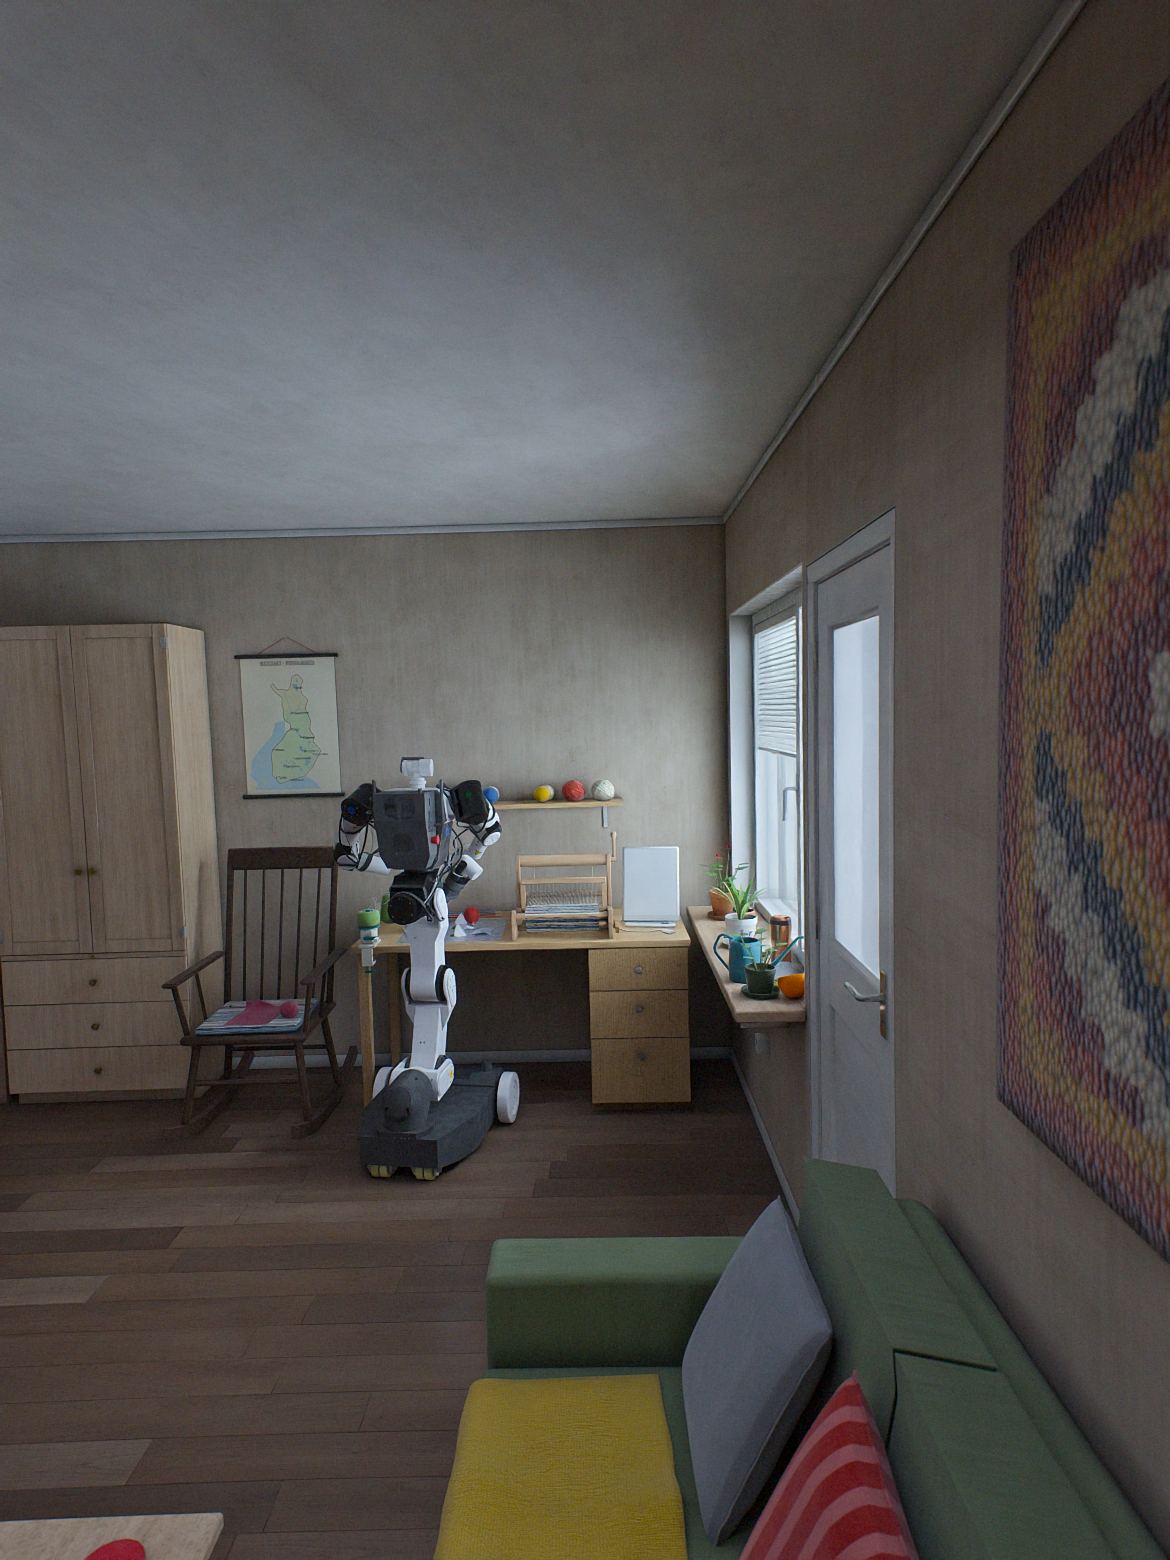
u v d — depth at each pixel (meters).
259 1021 3.841
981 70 1.351
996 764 1.469
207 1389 2.436
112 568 4.414
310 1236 3.111
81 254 1.797
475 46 1.266
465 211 1.663
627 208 1.667
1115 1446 1.204
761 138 1.481
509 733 4.440
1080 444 1.139
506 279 1.920
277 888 4.526
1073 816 1.171
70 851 4.129
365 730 4.453
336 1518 2.042
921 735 1.799
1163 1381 1.094
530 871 4.494
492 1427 1.661
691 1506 1.509
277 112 1.392
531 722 4.433
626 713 4.421
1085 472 1.129
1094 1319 1.238
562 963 4.528
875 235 1.794
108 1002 4.188
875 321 2.039
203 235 1.730
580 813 4.465
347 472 3.380
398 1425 2.289
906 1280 1.429
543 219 1.695
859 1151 2.407
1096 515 1.106
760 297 2.039
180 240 1.747
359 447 3.072
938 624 1.699
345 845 3.749
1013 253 1.311
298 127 1.426
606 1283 1.830
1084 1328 1.264
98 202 1.622
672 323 2.158
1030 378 1.263
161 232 1.719
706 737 4.422
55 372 2.385
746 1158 3.552
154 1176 3.559
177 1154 3.728
